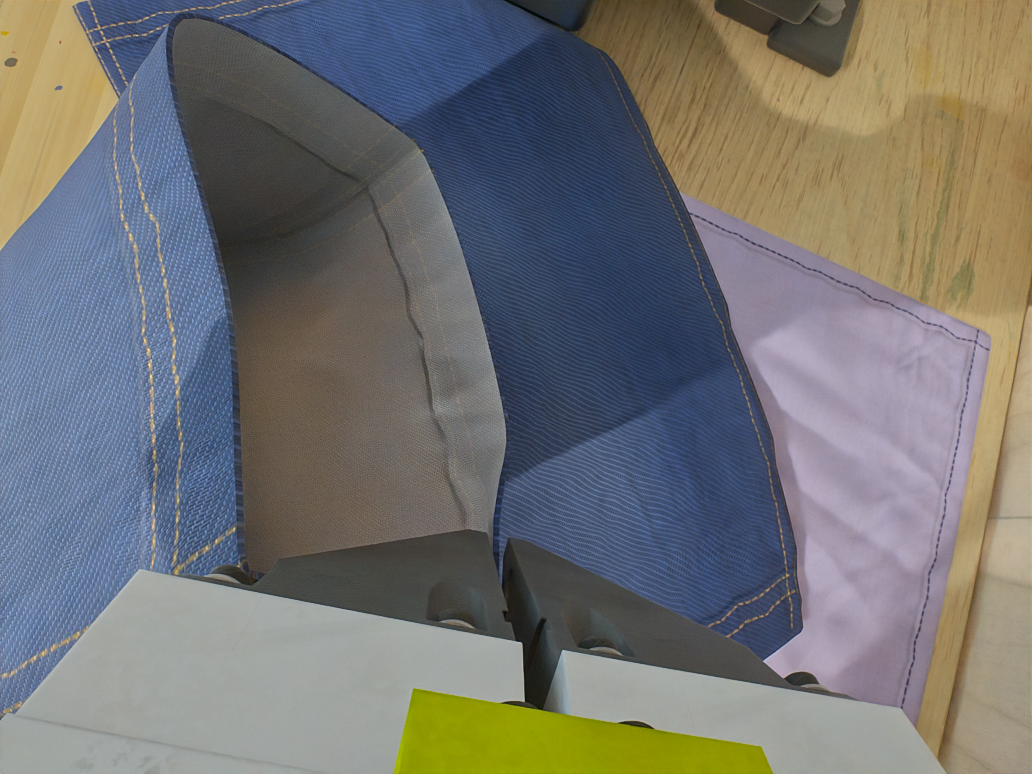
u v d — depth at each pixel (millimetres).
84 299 125
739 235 261
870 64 293
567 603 98
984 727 222
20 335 132
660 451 223
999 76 304
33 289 134
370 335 180
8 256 145
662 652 84
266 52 146
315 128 166
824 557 237
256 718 56
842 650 231
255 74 151
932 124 291
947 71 299
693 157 267
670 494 219
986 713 224
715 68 279
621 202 251
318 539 166
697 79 276
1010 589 235
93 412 116
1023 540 238
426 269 171
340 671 63
